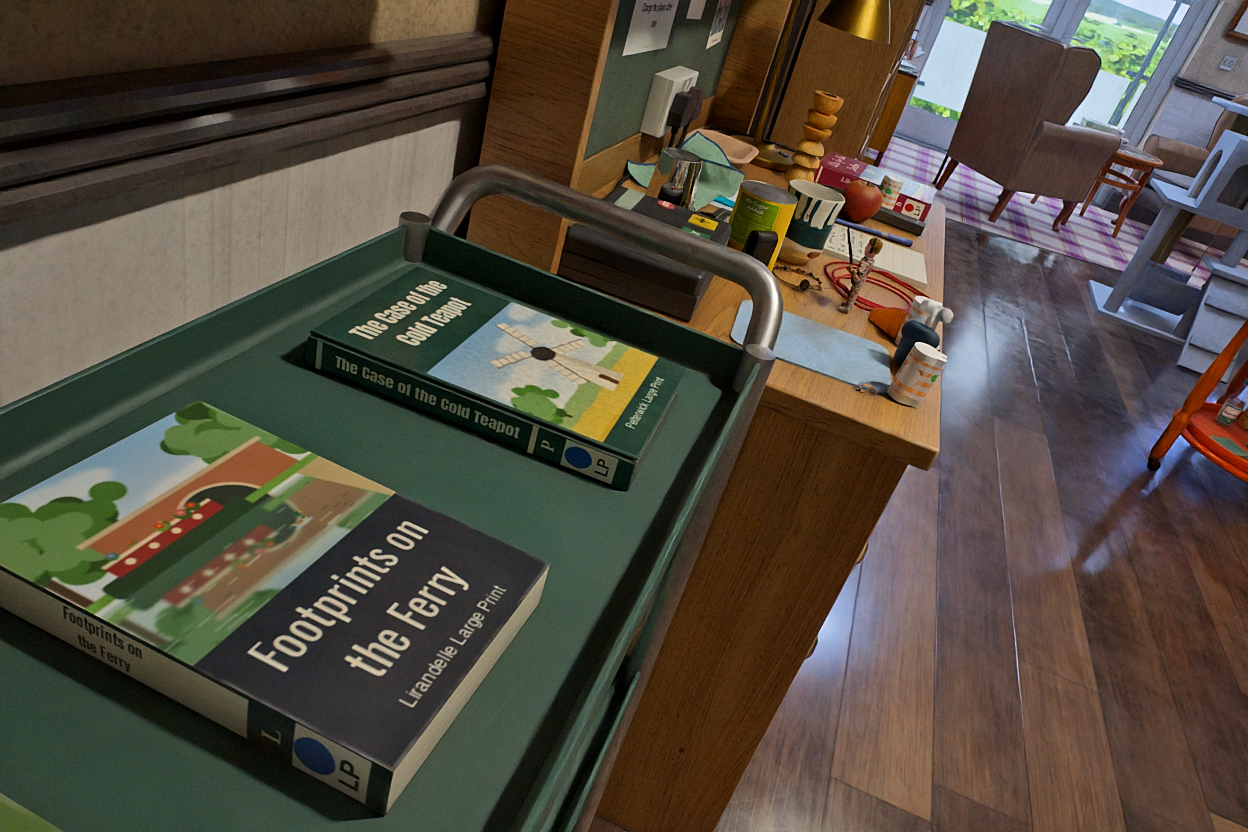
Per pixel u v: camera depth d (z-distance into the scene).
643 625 0.799
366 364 0.525
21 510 0.352
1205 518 2.660
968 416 2.820
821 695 1.612
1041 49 4.766
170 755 0.312
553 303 0.686
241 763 0.316
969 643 1.854
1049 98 4.808
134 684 0.331
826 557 0.963
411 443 0.501
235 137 0.549
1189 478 2.878
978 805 1.495
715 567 1.016
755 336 0.680
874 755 1.526
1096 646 1.966
